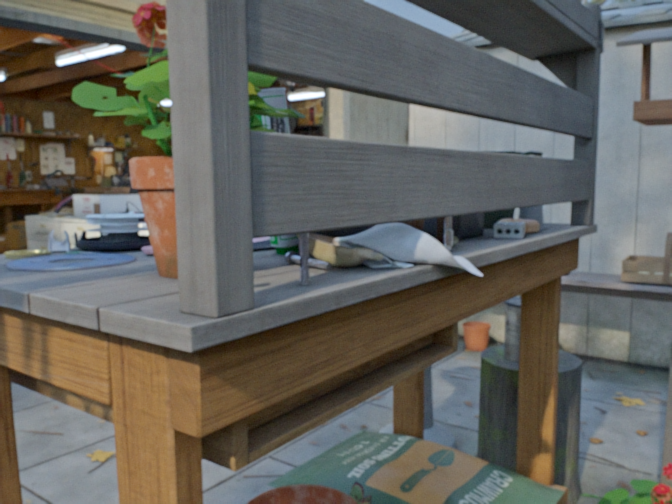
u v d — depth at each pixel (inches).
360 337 27.23
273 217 20.36
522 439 60.72
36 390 32.35
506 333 72.44
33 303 22.93
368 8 24.13
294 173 21.10
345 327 26.19
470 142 141.06
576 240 55.82
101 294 22.78
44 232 162.67
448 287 34.40
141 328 18.96
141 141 376.41
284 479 57.41
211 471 79.51
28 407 102.71
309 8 21.19
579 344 131.02
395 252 29.10
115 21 144.83
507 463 69.99
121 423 22.37
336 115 209.78
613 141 122.80
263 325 20.09
